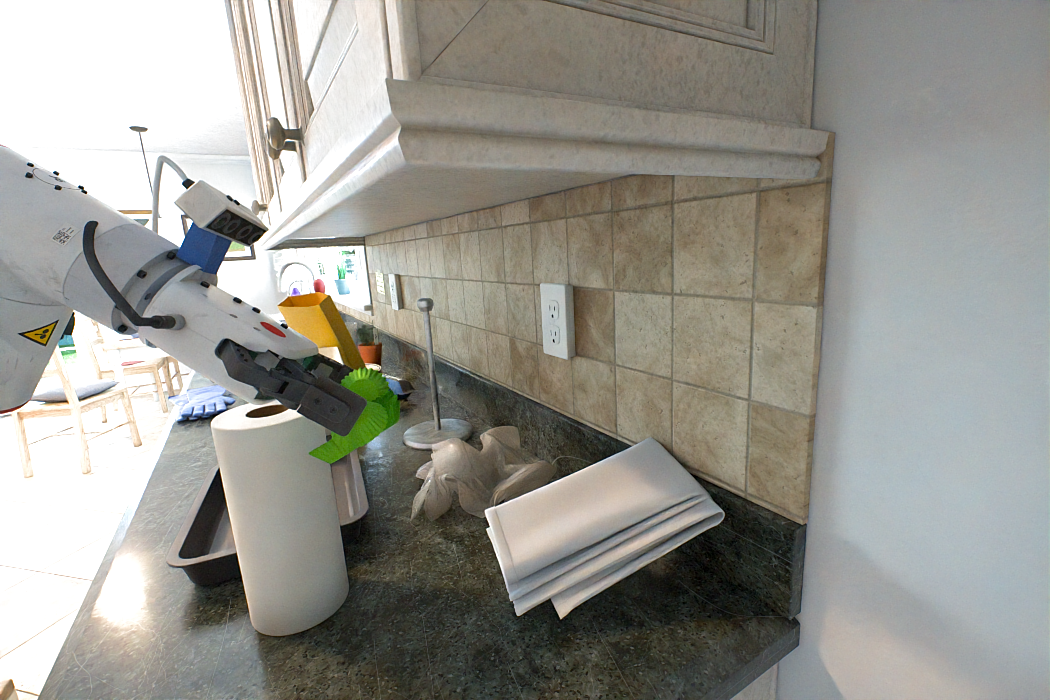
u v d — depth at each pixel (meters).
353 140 0.281
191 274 0.359
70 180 4.542
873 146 0.367
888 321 0.376
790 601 0.466
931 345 0.355
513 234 0.841
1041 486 0.315
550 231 0.741
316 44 0.407
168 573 0.601
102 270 0.302
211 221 0.341
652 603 0.504
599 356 0.683
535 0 0.260
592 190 0.640
